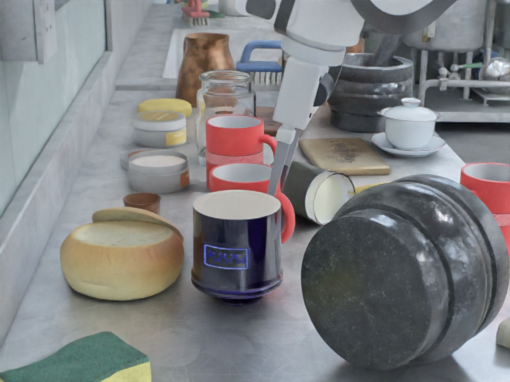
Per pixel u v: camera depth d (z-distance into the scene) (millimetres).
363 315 729
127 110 1628
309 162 1365
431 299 688
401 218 713
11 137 937
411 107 1409
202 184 1241
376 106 1515
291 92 896
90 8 1577
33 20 876
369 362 738
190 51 1656
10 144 932
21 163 986
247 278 854
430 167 1370
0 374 695
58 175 1094
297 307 890
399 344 714
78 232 911
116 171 1280
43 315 846
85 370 704
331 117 1584
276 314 873
